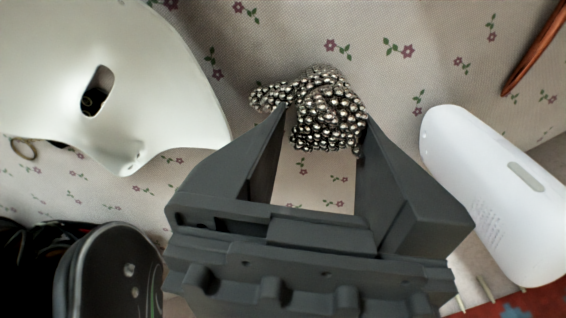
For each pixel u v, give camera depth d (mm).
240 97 163
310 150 124
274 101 131
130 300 194
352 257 53
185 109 153
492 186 105
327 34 139
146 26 109
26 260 200
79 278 158
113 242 203
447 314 215
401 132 186
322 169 211
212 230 64
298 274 55
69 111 140
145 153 177
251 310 59
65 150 183
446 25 137
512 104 174
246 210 62
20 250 199
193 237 61
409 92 166
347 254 57
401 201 74
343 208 247
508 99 171
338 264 52
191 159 196
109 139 162
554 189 85
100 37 121
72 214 237
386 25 137
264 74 154
